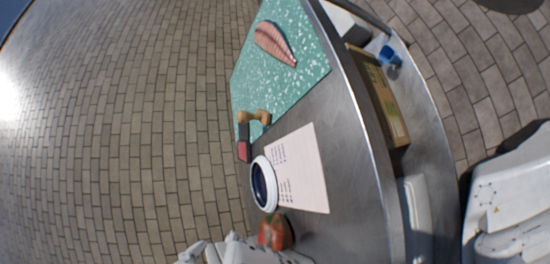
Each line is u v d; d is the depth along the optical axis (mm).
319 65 258
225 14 1058
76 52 520
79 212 362
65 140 414
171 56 787
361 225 193
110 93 587
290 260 147
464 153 471
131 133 590
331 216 245
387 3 731
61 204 319
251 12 1175
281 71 365
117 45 661
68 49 491
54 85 417
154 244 480
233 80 745
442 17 478
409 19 642
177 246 517
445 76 538
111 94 589
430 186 480
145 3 820
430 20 540
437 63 563
